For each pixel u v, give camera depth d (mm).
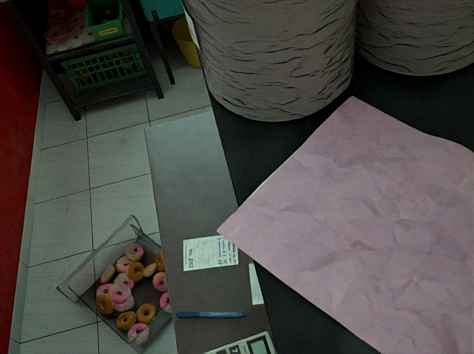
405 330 476
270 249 545
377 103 652
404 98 651
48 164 2592
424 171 568
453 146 576
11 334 1995
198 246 1109
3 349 1923
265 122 659
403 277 511
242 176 614
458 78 659
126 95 2688
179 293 1052
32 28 2724
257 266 542
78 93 2726
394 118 630
